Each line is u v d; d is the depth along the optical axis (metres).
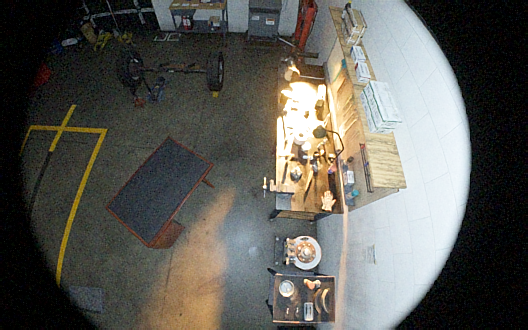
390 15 1.418
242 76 4.243
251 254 2.756
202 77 4.219
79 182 3.161
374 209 1.591
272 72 4.310
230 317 2.405
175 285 2.559
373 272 1.472
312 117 2.684
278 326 2.214
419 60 1.145
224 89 4.074
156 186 2.393
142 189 2.373
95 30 4.930
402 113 1.335
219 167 3.322
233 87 4.101
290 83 2.952
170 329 2.313
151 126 3.662
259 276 2.633
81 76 4.293
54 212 2.916
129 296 2.466
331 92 2.726
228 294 2.529
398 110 1.307
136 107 3.858
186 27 4.493
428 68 1.067
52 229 2.792
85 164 3.308
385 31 1.517
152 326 2.316
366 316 1.422
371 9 1.710
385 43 1.529
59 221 2.858
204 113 3.802
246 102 3.932
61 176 3.198
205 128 3.654
